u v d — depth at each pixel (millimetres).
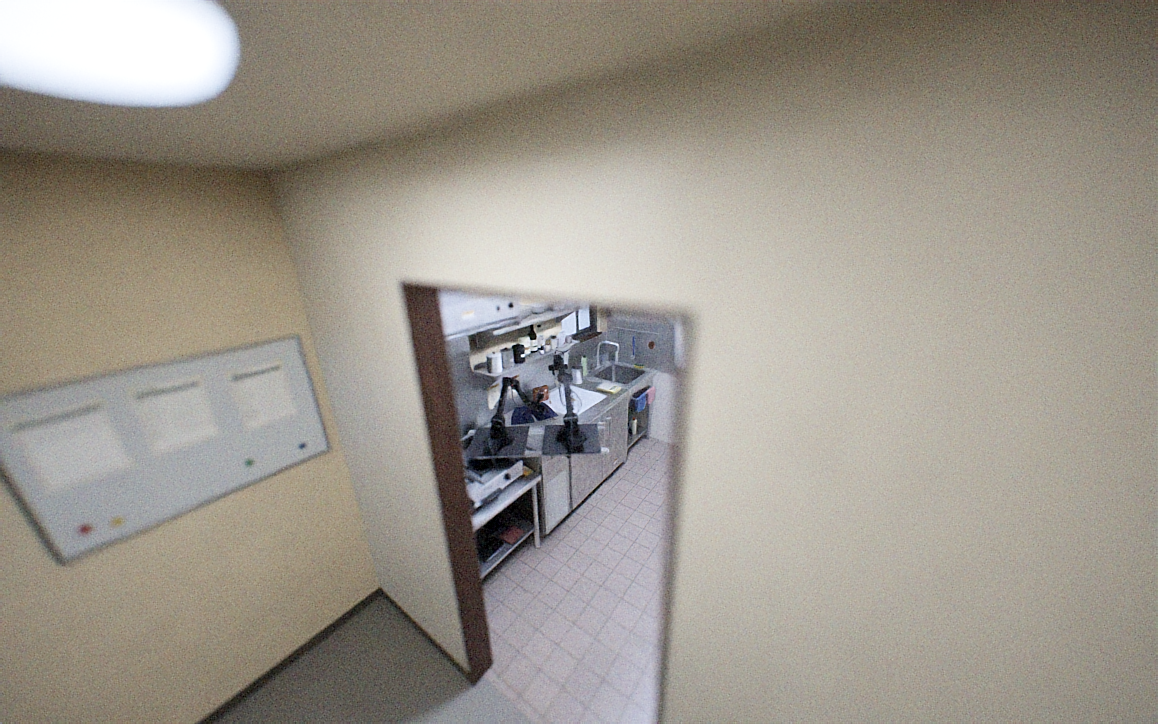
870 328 564
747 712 923
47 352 1249
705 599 898
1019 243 456
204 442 1599
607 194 746
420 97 754
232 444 1676
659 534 2871
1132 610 490
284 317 1754
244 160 1358
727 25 506
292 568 1981
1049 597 534
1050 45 404
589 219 785
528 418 2963
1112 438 458
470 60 593
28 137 984
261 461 1775
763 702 886
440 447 1495
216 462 1643
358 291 1454
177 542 1596
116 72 408
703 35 531
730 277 658
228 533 1732
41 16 331
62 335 1266
